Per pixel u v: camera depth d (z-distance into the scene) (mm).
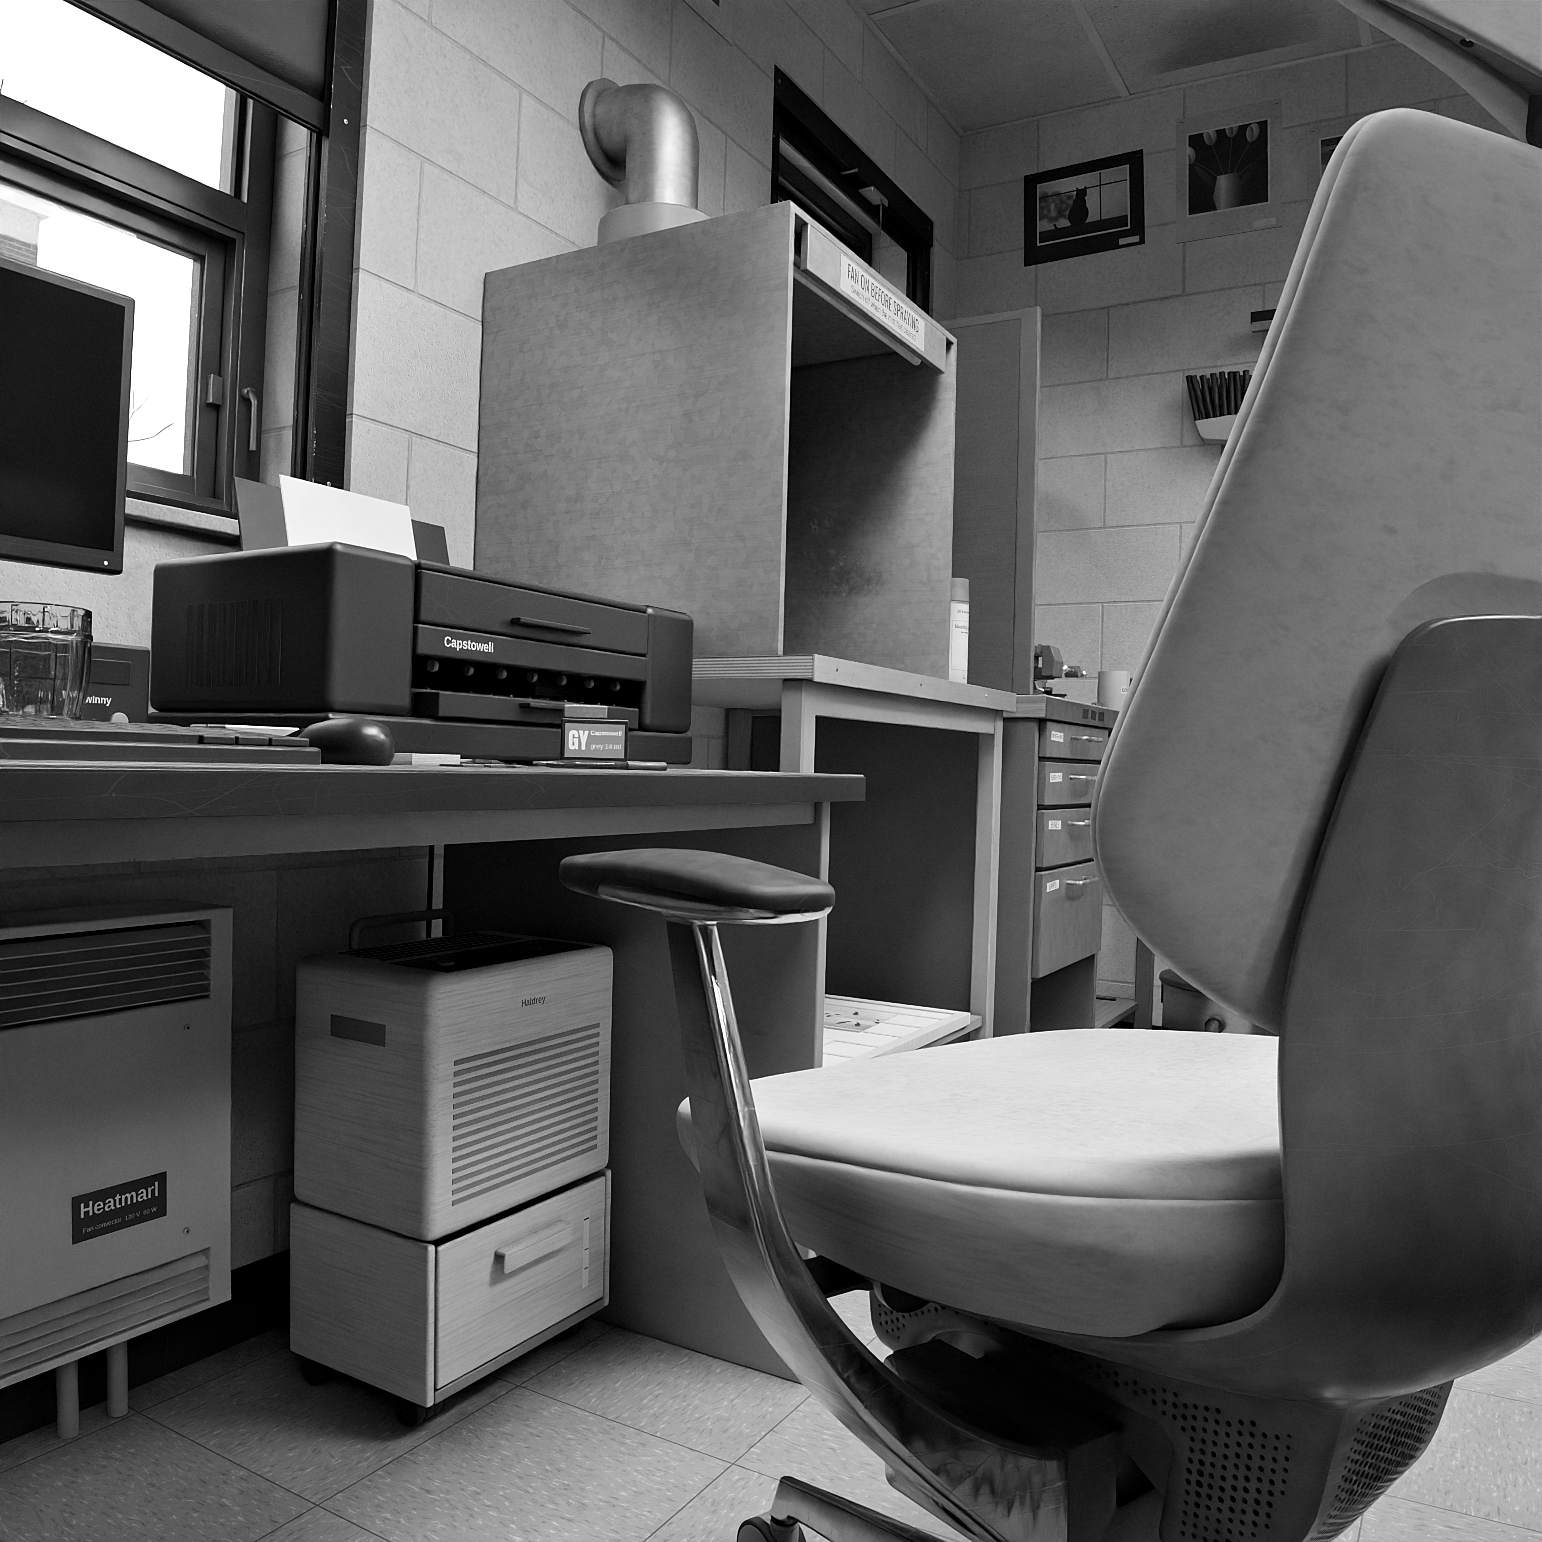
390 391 1721
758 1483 1275
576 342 1776
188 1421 1344
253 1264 1554
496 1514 1203
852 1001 2235
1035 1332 644
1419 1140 554
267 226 1752
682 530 1679
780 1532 1085
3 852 663
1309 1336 551
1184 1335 580
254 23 1538
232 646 1160
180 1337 1461
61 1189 1221
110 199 1572
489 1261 1404
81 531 1122
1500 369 542
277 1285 1586
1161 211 3238
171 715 1210
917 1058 1033
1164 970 2970
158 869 1434
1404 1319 546
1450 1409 1436
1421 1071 560
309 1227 1419
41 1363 1203
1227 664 553
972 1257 621
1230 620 549
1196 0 2827
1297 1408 621
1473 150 521
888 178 3126
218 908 1379
